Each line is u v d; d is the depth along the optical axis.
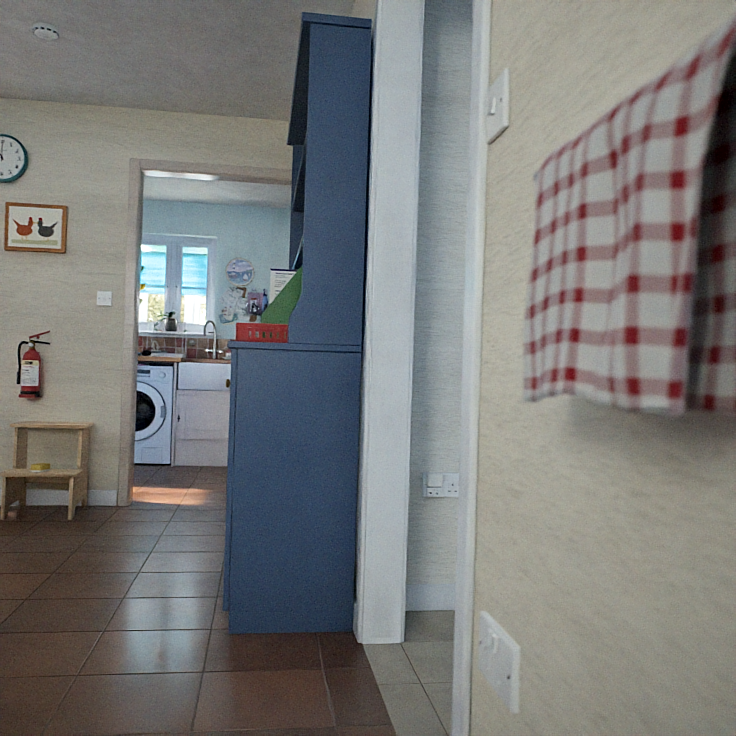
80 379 4.296
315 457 2.322
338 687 1.916
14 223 4.218
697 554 0.562
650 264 0.467
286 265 6.883
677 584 0.587
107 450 4.315
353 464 2.339
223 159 4.422
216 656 2.097
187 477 5.517
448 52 2.598
